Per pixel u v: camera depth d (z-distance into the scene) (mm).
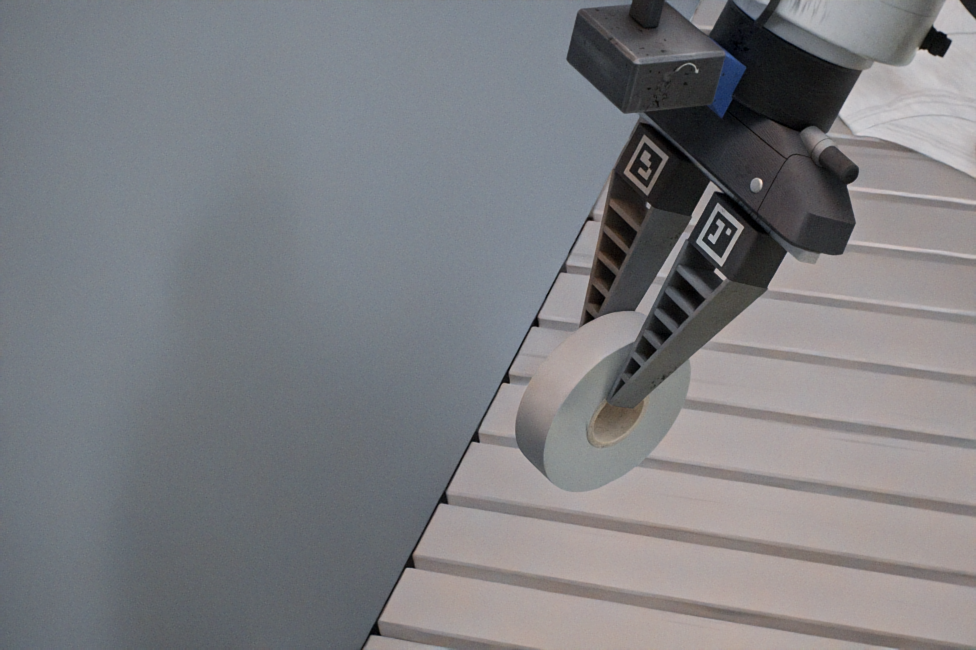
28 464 1109
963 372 1557
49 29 1083
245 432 1294
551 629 1450
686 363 1130
